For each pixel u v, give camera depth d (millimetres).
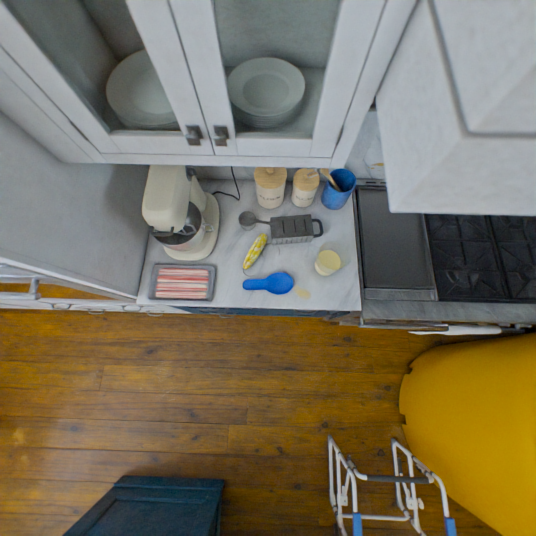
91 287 851
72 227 710
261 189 1043
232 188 1217
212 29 366
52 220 645
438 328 1212
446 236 1150
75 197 718
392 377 1796
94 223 798
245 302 1050
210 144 589
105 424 1719
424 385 1496
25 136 570
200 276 1083
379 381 1788
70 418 1731
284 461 1648
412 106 340
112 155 636
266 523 1554
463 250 1088
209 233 1107
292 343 1870
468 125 248
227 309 1379
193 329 1905
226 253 1117
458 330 1207
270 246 1125
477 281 1086
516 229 1156
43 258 623
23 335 1900
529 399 904
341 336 1883
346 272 1087
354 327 1902
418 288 1061
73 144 603
